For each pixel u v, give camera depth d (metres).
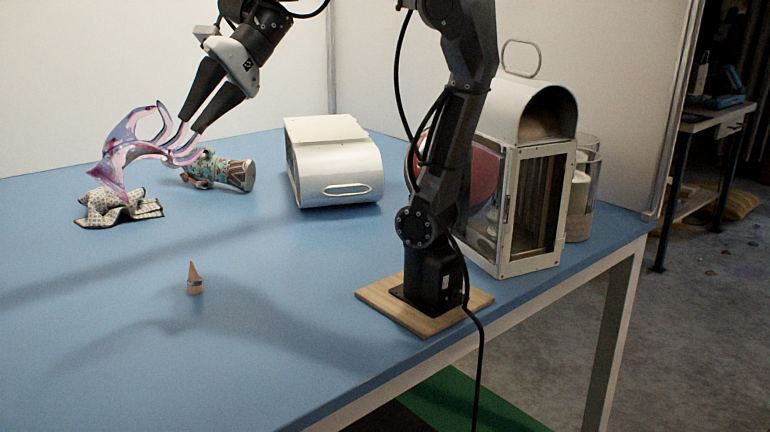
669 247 3.071
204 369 0.696
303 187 1.101
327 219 1.126
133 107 1.468
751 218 3.462
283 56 1.713
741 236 3.216
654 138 1.121
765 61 3.916
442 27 0.657
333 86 1.848
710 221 3.410
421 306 0.811
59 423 0.608
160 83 1.495
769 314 2.467
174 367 0.698
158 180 1.320
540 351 2.203
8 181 1.300
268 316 0.806
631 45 1.109
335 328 0.781
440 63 1.490
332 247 1.011
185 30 1.497
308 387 0.669
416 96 1.587
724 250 3.031
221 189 1.272
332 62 1.819
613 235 1.076
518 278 0.917
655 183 1.124
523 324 2.372
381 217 1.139
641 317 2.433
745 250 3.050
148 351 0.727
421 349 0.741
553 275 0.928
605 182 1.223
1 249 0.984
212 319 0.796
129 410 0.628
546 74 1.265
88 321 0.787
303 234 1.060
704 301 2.560
